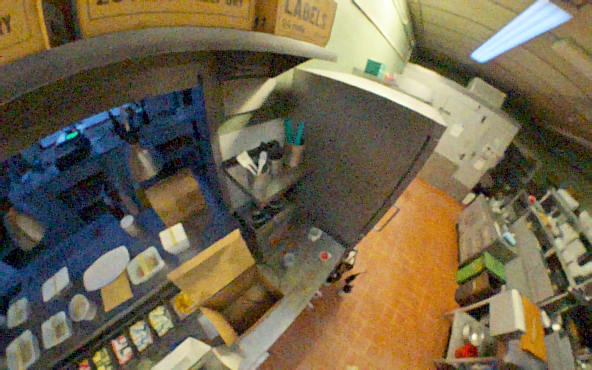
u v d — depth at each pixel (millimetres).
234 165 750
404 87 2434
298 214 1163
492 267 1229
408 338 1152
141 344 352
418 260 1926
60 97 140
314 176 941
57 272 285
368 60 1127
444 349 993
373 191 732
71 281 303
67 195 943
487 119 2117
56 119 155
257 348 526
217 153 669
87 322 246
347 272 1721
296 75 707
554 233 698
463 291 1393
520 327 364
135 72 274
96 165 1103
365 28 975
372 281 1661
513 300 541
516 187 3012
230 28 229
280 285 779
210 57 422
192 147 2257
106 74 216
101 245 510
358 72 1172
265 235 965
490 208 1758
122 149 1319
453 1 790
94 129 2072
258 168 703
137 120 1470
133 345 333
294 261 897
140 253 578
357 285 1612
